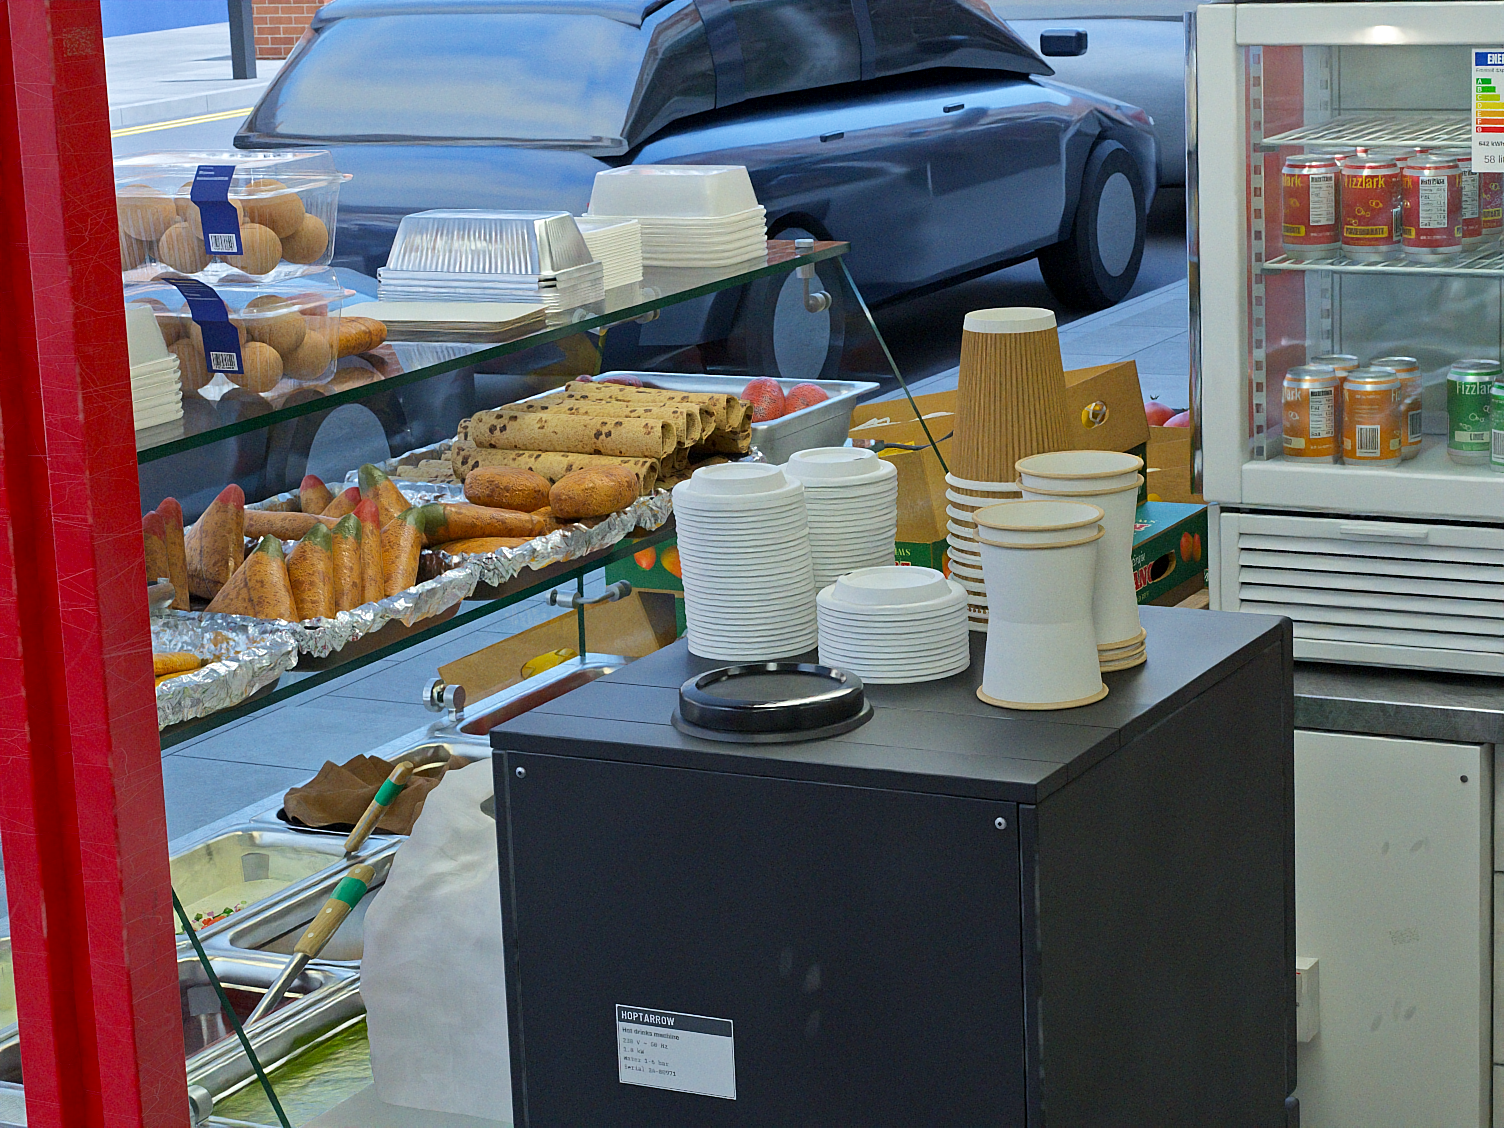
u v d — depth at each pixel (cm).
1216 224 395.9
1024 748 205.2
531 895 215.6
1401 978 396.1
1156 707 213.7
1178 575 427.8
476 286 330.1
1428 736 388.6
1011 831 199.2
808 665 218.2
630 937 212.8
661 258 355.9
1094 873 206.5
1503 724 384.2
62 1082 240.6
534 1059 218.1
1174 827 217.7
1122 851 210.2
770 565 227.3
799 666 218.4
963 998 202.9
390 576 295.0
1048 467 225.9
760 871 207.5
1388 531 393.1
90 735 232.5
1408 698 390.8
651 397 337.1
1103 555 220.9
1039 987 200.5
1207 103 393.4
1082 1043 206.6
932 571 225.8
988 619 233.4
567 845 213.6
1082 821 204.3
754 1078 210.8
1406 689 394.6
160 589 284.2
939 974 203.3
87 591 230.1
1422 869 392.2
